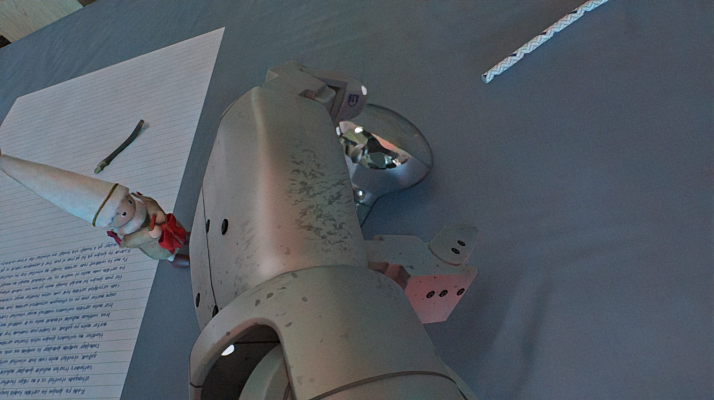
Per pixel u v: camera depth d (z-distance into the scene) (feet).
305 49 1.469
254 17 1.699
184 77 1.658
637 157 0.874
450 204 0.973
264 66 1.506
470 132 1.052
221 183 0.425
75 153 1.665
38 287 1.341
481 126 1.050
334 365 0.252
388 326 0.289
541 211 0.889
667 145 0.865
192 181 1.334
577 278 0.801
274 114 0.433
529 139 0.984
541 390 0.732
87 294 1.247
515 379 0.754
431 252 0.526
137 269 1.225
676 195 0.811
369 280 0.325
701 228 0.769
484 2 1.268
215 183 0.451
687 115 0.881
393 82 1.236
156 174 1.415
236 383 0.385
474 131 1.050
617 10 1.079
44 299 1.303
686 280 0.737
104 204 0.935
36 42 2.419
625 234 0.809
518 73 1.091
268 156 0.385
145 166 1.459
